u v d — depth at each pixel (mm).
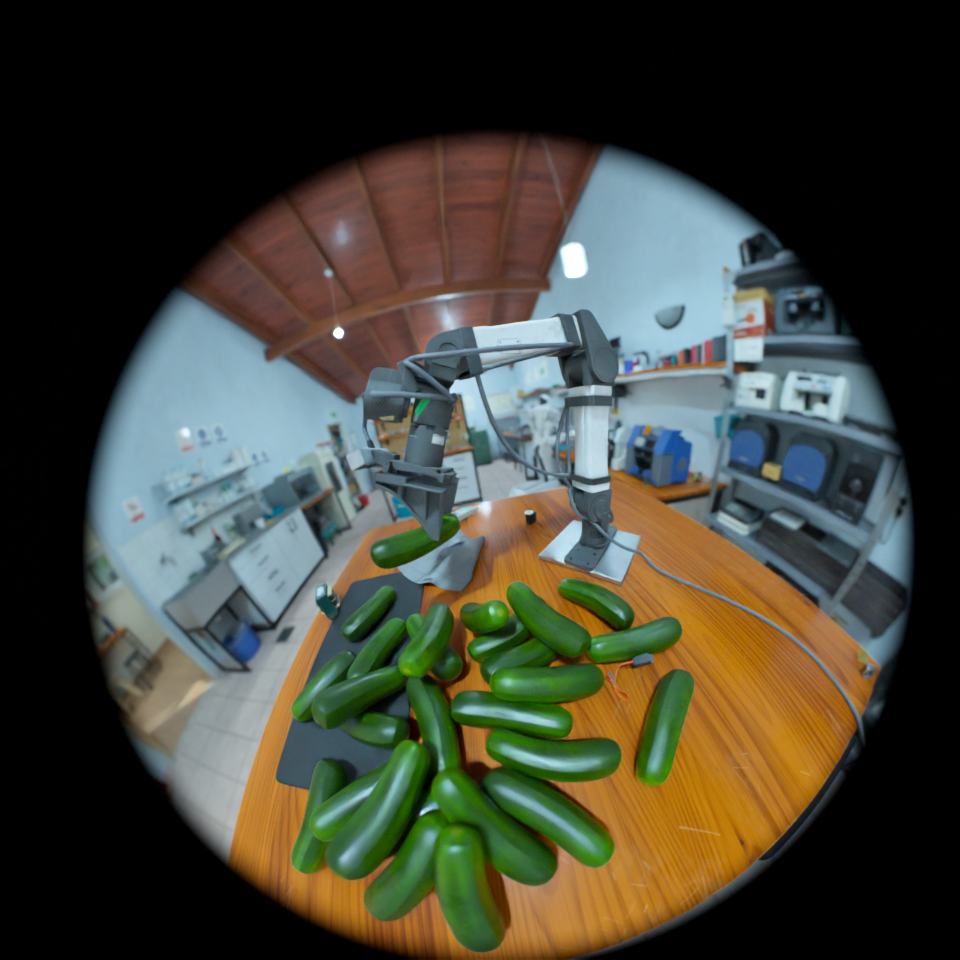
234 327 1158
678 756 160
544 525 665
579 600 374
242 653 1245
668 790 134
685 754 158
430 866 84
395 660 339
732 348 575
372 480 5890
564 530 599
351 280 1555
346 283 1568
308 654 358
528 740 195
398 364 219
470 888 65
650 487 1187
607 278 1290
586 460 388
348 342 2734
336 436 5022
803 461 466
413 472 284
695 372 881
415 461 287
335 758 197
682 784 133
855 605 287
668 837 93
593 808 143
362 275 1547
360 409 4971
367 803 114
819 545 448
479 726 223
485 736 233
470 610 329
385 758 206
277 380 2228
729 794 100
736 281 381
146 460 588
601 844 95
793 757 86
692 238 446
